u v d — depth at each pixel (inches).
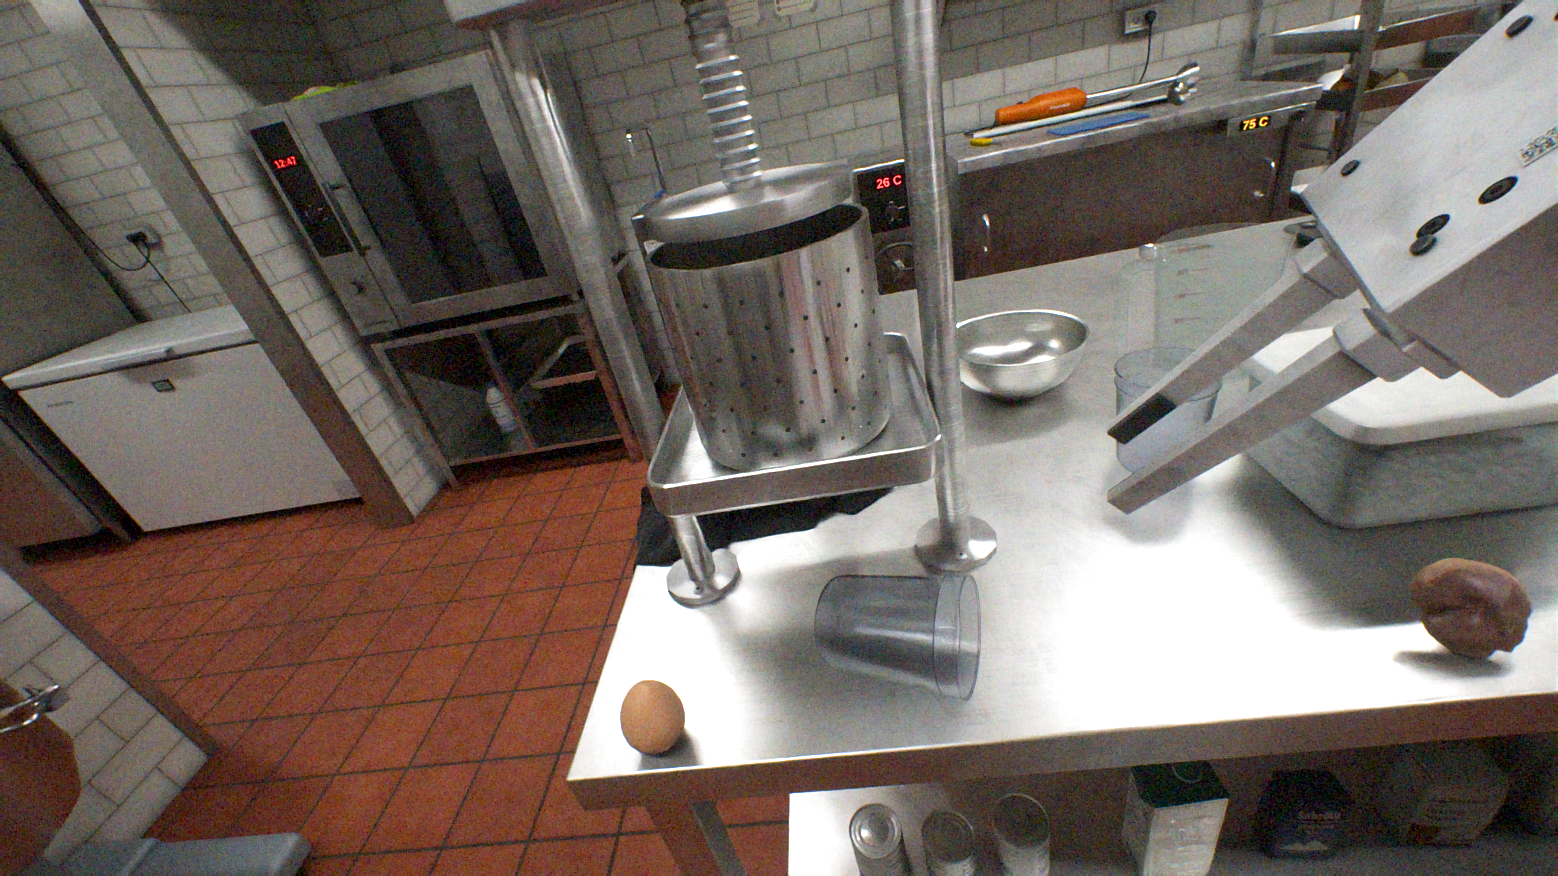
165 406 101.76
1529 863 31.67
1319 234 37.01
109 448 106.46
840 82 100.72
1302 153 103.68
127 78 70.22
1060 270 42.62
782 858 47.28
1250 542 19.41
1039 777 40.05
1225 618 17.32
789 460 16.88
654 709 16.31
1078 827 37.18
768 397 15.93
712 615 21.45
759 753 16.72
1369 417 16.97
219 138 80.18
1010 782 40.15
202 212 77.55
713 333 15.35
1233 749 15.49
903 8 13.74
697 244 18.93
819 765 16.43
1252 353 11.13
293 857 52.43
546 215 83.76
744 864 47.47
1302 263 10.18
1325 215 9.47
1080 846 36.32
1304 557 18.52
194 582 100.47
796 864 38.60
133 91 70.85
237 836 58.63
